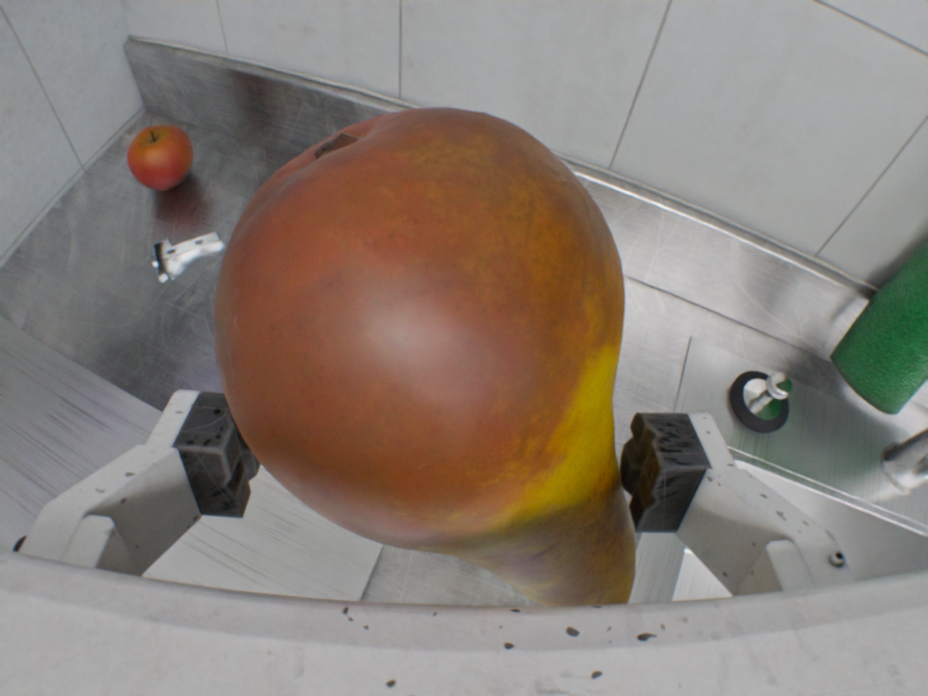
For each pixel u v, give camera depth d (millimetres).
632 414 477
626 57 388
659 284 538
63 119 510
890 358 405
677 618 61
